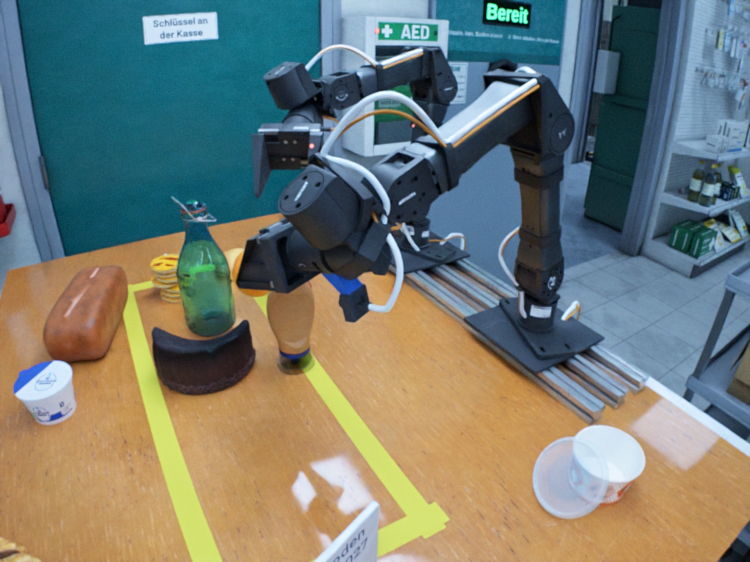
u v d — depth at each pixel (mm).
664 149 2979
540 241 730
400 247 1142
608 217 3771
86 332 759
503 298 941
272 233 564
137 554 491
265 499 578
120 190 1418
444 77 957
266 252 562
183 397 736
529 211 722
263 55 1477
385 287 1064
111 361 804
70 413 678
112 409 700
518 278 809
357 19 1466
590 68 5087
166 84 1360
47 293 1001
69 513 526
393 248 527
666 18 2596
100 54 1222
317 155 508
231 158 1569
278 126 763
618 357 799
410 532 542
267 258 565
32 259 1345
